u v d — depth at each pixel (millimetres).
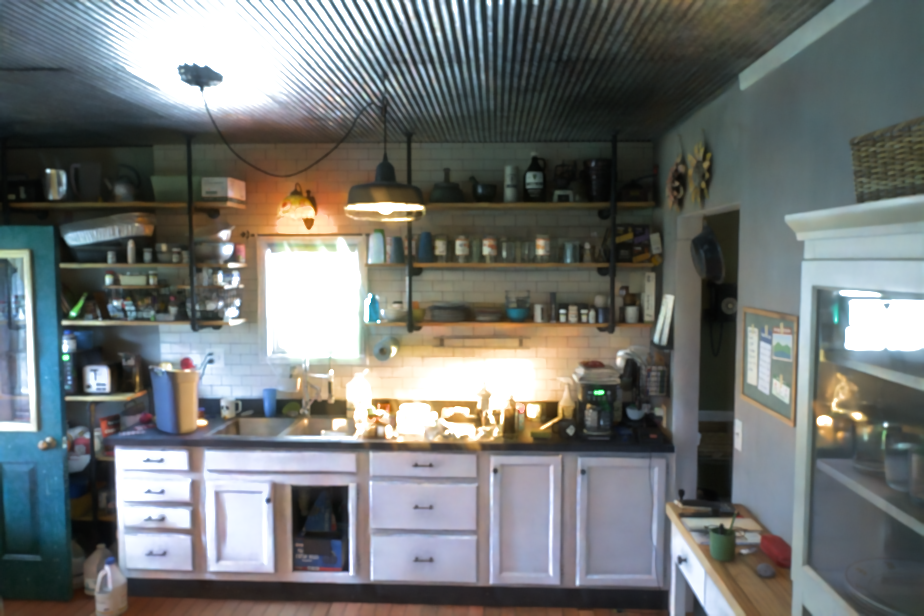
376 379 4223
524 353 4167
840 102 1850
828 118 1917
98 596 3585
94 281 4273
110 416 4175
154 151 4197
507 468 3593
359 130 3728
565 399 4071
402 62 2443
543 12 1964
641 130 3717
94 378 4018
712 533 2105
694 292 3538
